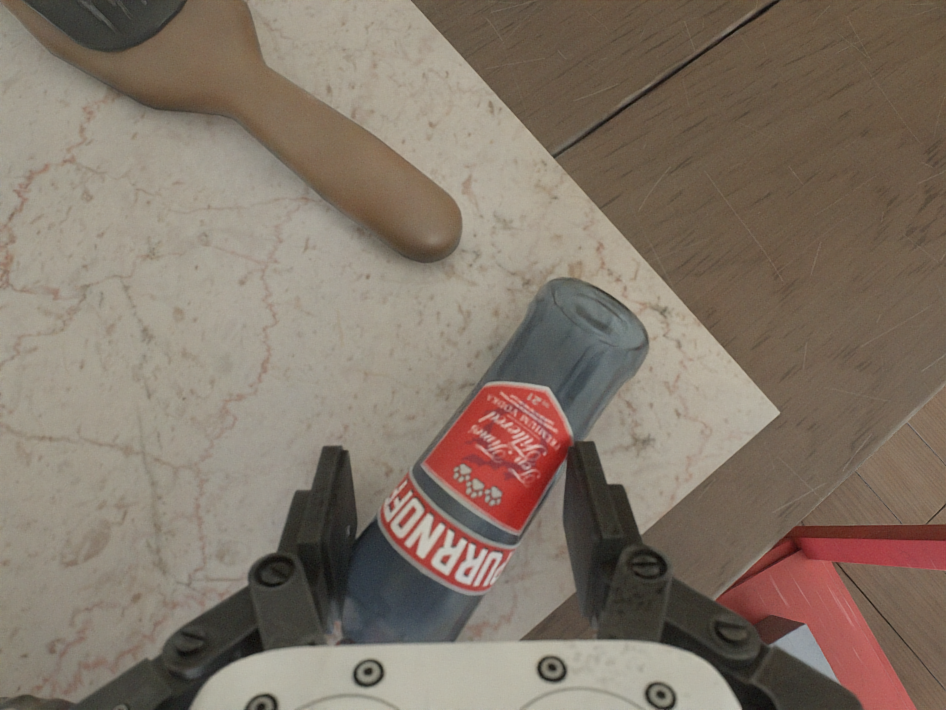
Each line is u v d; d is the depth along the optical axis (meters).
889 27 0.277
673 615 0.146
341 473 0.178
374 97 0.256
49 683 0.202
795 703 0.129
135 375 0.226
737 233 0.250
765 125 0.263
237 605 0.149
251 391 0.226
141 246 0.238
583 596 0.170
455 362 0.231
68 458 0.219
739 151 0.259
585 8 0.273
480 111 0.256
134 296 0.233
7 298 0.231
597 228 0.246
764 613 1.009
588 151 0.257
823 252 0.250
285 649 0.126
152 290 0.234
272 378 0.228
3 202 0.240
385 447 0.223
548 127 0.259
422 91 0.258
